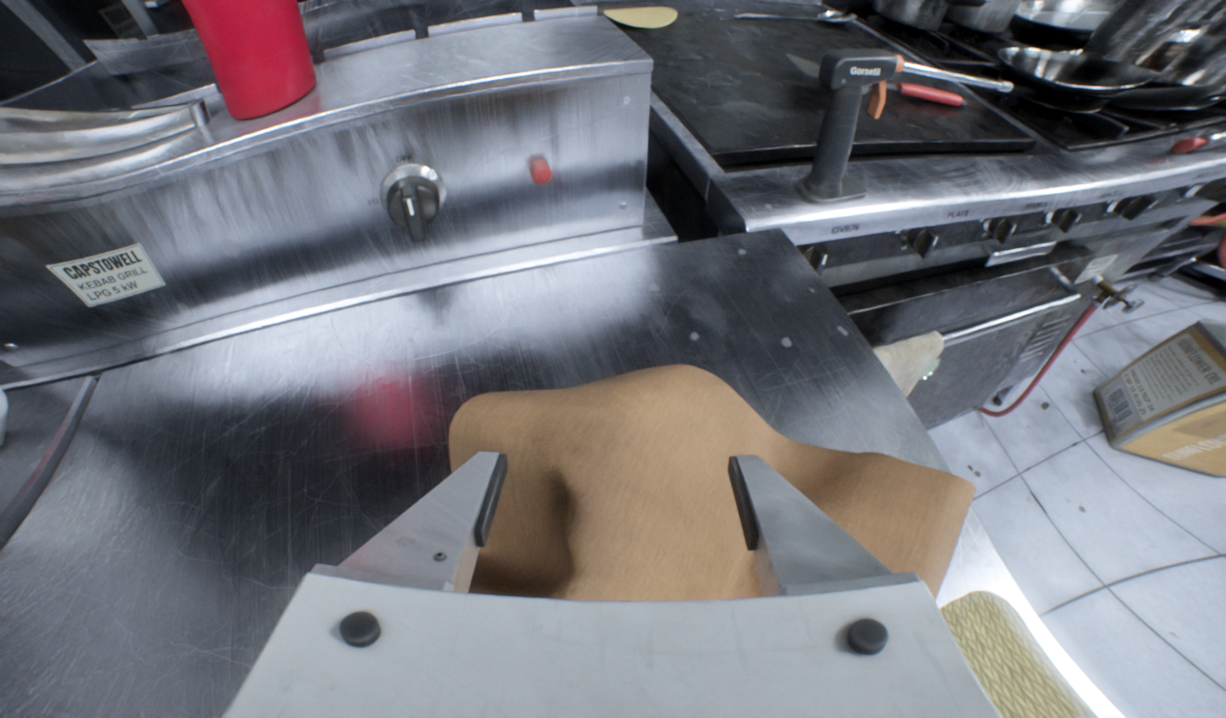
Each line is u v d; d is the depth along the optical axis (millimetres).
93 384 356
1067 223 701
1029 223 727
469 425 249
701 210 603
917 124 685
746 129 635
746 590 259
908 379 761
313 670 63
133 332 413
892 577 96
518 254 478
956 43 1019
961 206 563
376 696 60
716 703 60
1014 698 210
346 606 74
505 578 240
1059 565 1077
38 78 803
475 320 386
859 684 60
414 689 62
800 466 297
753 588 258
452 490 134
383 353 367
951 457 1305
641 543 222
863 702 57
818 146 500
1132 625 992
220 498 291
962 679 58
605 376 353
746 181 555
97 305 380
